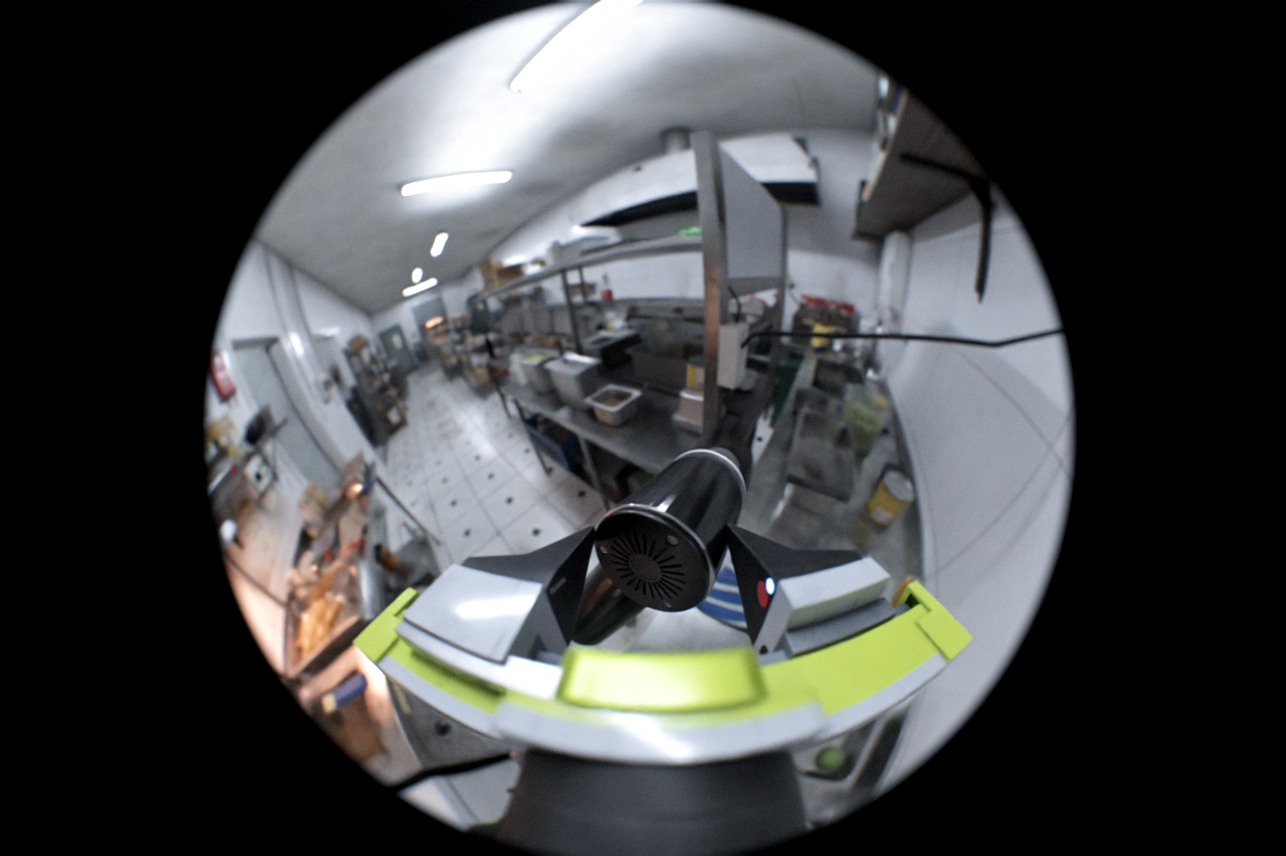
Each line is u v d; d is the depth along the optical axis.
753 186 0.377
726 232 0.326
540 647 0.052
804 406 0.765
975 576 0.122
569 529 1.565
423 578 0.989
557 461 1.541
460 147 0.840
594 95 0.706
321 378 1.130
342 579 0.367
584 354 1.495
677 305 0.933
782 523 0.526
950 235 0.226
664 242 0.650
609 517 0.110
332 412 1.310
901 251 0.591
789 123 0.841
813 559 0.064
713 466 0.151
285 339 0.593
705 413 0.540
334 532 0.525
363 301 3.434
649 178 1.567
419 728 0.156
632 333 1.538
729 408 0.993
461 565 0.067
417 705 0.215
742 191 0.346
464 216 2.305
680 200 2.026
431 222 1.961
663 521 0.096
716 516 0.112
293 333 0.711
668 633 0.372
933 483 0.369
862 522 0.465
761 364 1.213
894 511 0.392
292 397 0.744
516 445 2.414
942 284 0.352
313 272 0.950
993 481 0.149
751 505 0.586
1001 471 0.132
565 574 0.078
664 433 0.905
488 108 0.546
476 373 3.285
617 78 0.548
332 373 2.031
